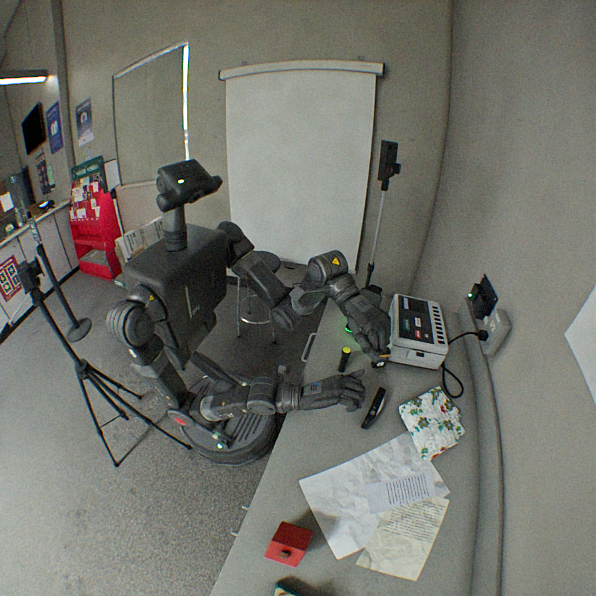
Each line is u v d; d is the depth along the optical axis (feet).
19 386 3.821
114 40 3.126
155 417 4.355
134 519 2.506
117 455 3.457
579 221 0.773
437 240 4.446
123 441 3.744
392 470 1.477
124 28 2.871
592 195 0.616
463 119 2.712
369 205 5.389
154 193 6.753
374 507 1.255
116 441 3.697
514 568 0.439
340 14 2.553
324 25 2.833
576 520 0.316
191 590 1.691
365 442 1.685
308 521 1.202
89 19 2.387
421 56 2.776
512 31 0.758
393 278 6.325
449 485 1.293
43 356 4.926
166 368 1.861
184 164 1.505
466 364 2.237
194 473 3.560
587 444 0.472
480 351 2.049
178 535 2.505
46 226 6.425
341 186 5.078
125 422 4.103
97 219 6.853
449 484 1.300
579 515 0.317
